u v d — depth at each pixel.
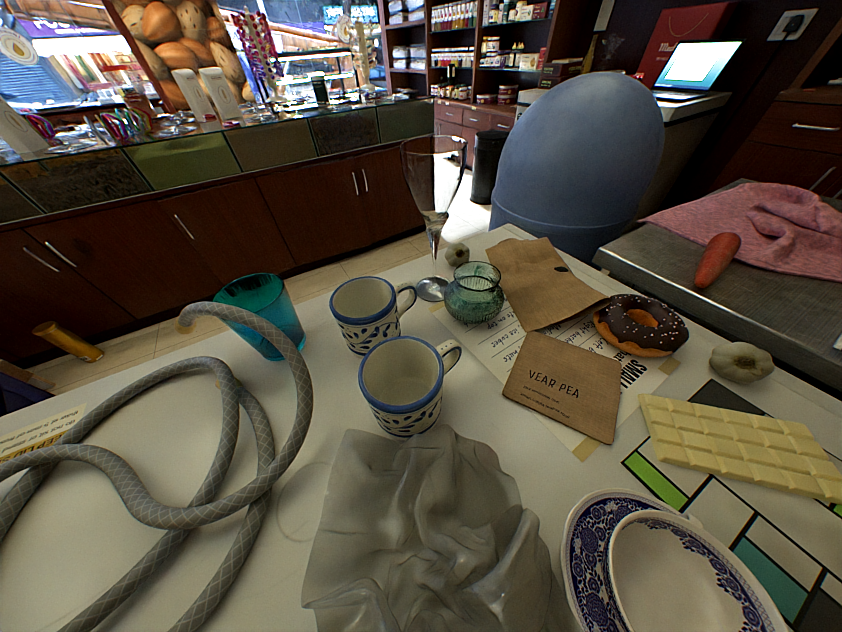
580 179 0.671
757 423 0.269
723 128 1.636
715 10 1.401
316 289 1.811
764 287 0.407
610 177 0.658
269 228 1.621
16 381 1.045
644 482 0.247
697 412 0.281
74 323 1.427
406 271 0.502
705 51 1.447
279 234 1.675
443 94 3.184
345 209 1.754
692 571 0.195
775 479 0.236
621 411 0.296
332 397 0.329
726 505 0.232
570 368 0.328
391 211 1.957
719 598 0.183
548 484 0.253
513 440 0.282
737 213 0.554
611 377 0.319
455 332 0.389
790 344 0.341
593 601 0.192
